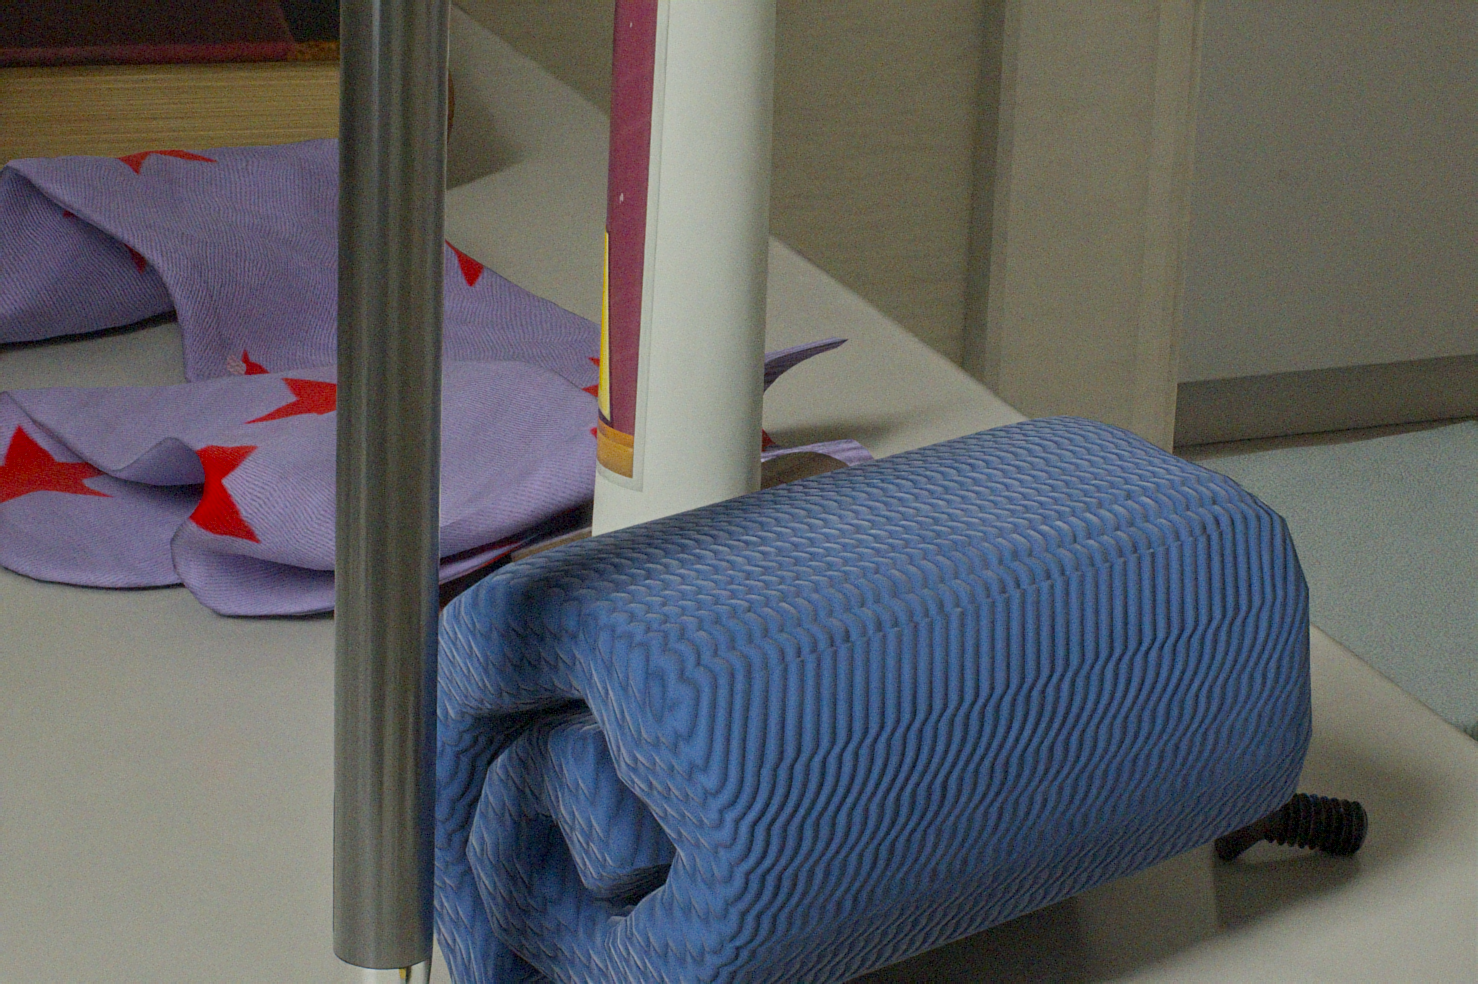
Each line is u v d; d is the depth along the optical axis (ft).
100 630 1.796
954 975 1.522
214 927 1.536
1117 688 1.434
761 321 1.605
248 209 2.138
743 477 1.616
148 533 1.871
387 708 1.304
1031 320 4.516
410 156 1.248
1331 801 1.629
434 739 1.320
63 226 2.126
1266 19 10.205
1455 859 1.629
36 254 2.111
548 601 1.373
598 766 1.367
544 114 2.595
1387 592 9.648
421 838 1.324
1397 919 1.577
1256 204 10.362
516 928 1.411
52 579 1.838
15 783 1.647
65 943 1.519
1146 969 1.532
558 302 2.244
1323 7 10.252
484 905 1.425
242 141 2.385
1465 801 1.681
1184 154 4.589
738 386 1.601
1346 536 9.978
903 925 1.392
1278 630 1.486
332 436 1.835
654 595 1.375
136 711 1.717
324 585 1.831
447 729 1.426
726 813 1.330
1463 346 10.724
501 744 1.437
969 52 4.453
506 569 1.397
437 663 1.314
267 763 1.674
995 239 4.477
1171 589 1.457
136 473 1.858
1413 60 10.395
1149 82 4.493
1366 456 10.440
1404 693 1.788
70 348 2.144
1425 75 10.422
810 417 2.086
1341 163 10.414
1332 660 1.815
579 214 2.397
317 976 1.503
